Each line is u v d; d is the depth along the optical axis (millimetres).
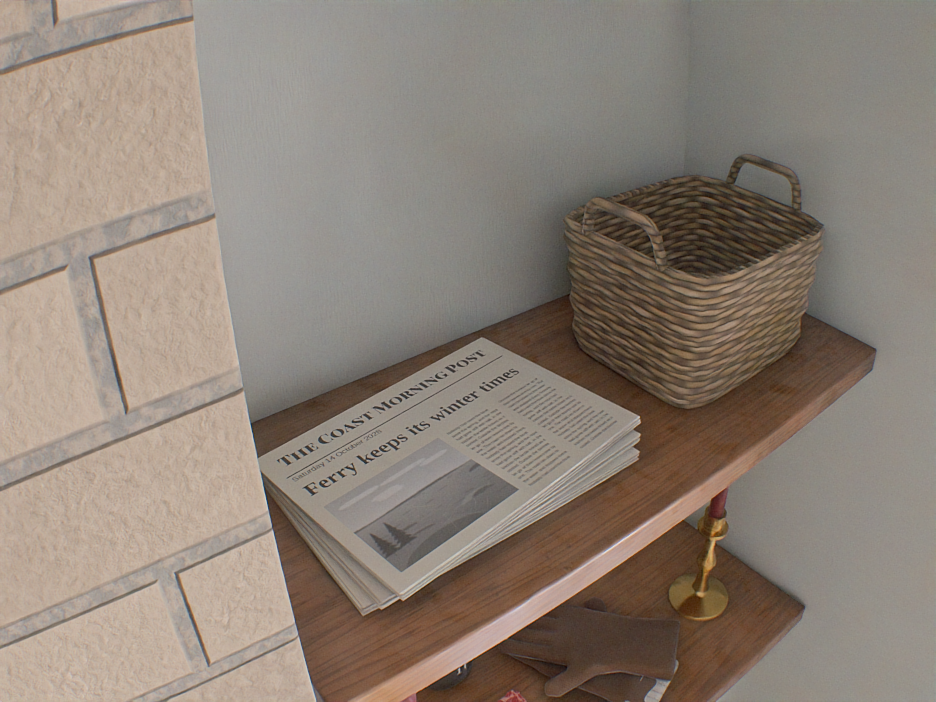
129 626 337
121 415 301
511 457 658
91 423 294
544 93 830
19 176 241
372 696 491
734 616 1028
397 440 682
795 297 779
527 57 798
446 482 633
